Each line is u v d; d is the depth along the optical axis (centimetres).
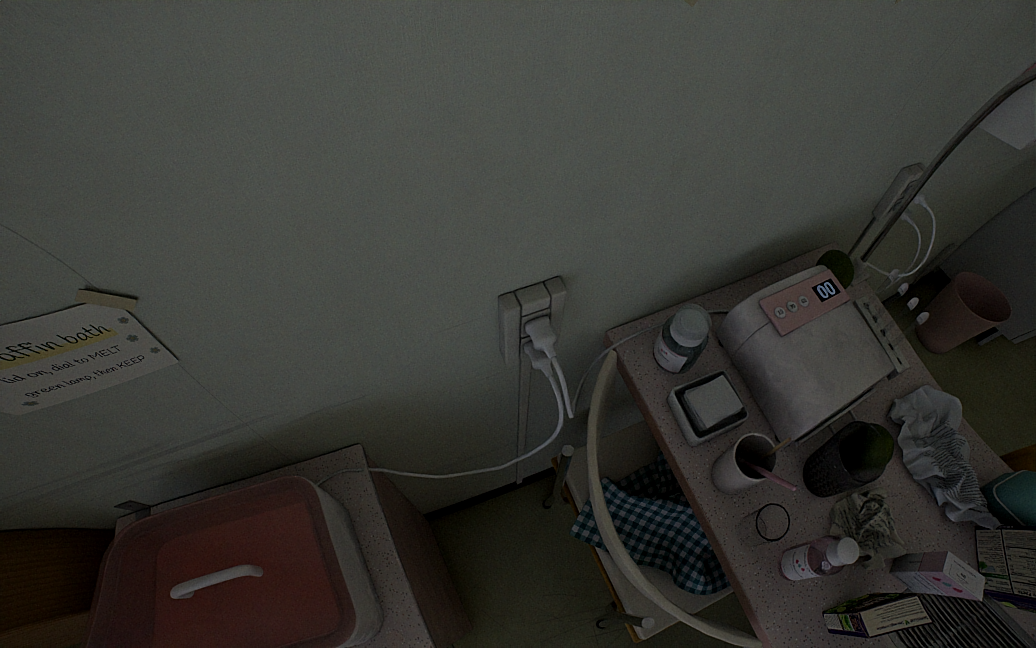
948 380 149.3
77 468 45.1
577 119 37.6
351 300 43.9
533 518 125.2
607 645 106.6
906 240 109.6
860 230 85.6
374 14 24.4
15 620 48.4
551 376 56.9
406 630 54.5
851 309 63.7
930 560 46.9
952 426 62.6
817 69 42.4
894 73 47.7
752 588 51.4
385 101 29.7
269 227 33.3
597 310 65.0
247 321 39.8
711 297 74.6
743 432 62.9
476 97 32.4
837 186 65.6
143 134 23.0
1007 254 141.5
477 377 66.7
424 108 31.4
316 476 65.1
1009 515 52.5
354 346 49.7
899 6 38.9
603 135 40.1
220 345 40.5
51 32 18.4
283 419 55.4
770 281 76.8
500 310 53.5
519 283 52.8
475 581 115.3
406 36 26.5
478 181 38.9
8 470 40.9
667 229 56.0
